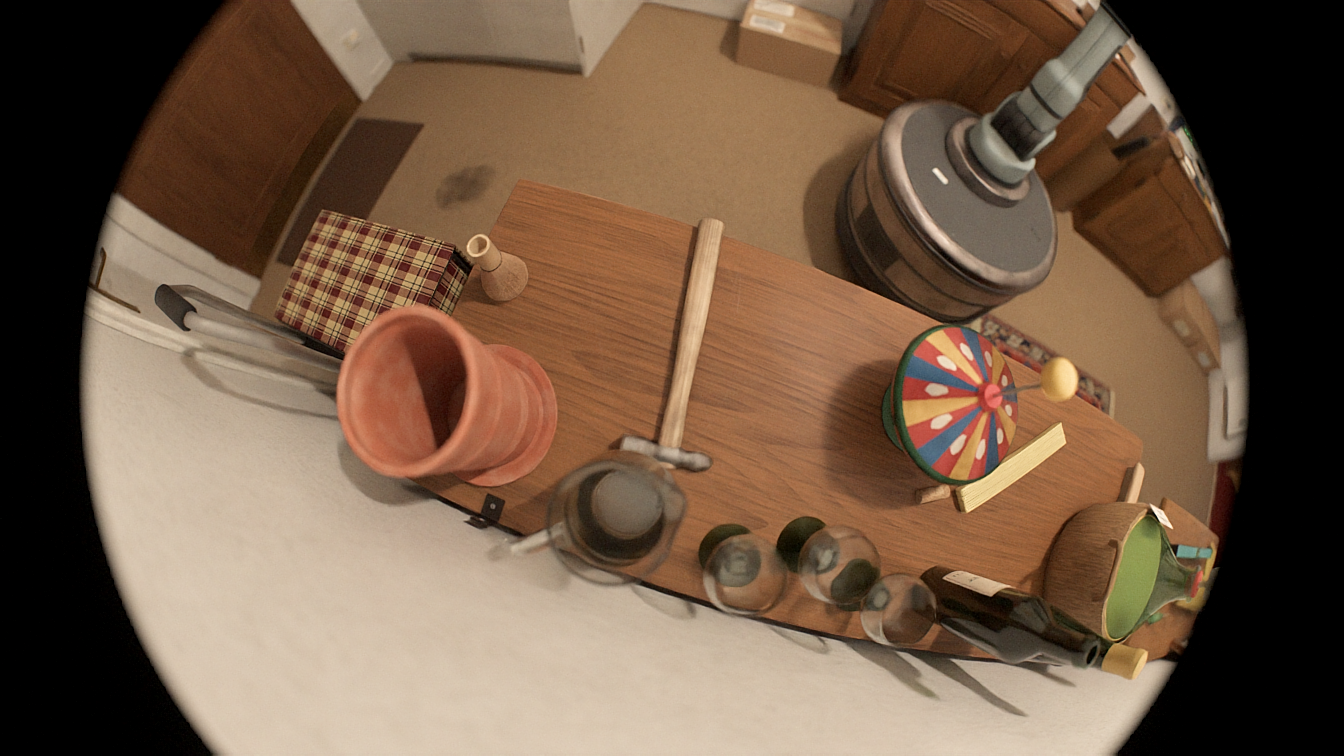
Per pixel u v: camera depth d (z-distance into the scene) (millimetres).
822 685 359
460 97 1454
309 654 152
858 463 533
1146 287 1307
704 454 519
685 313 540
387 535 361
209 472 246
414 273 623
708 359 553
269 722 90
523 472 517
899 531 519
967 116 951
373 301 617
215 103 723
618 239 577
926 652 539
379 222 1366
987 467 417
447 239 1350
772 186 1380
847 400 545
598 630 358
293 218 1381
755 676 352
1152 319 1337
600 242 577
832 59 1299
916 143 926
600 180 1381
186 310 282
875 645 537
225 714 72
